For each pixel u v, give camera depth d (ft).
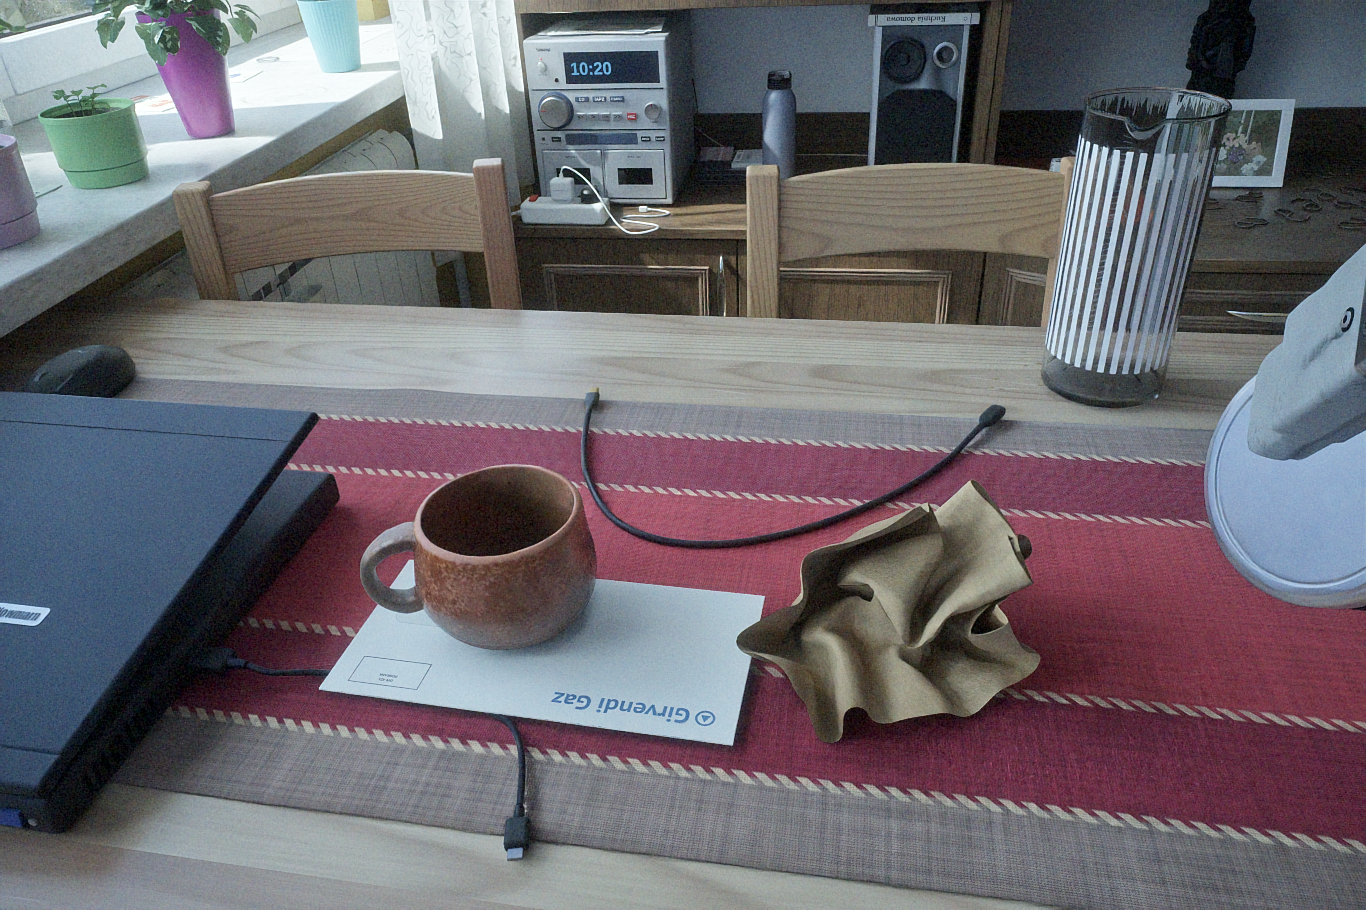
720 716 1.617
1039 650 1.740
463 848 1.457
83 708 1.539
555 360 2.800
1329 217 5.661
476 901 1.384
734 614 1.824
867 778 1.524
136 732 1.625
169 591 1.719
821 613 1.732
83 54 4.739
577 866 1.423
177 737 1.659
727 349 2.807
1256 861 1.372
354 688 1.716
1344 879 1.343
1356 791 1.463
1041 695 1.651
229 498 1.898
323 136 4.414
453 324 3.042
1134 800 1.467
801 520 2.097
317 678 1.765
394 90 5.080
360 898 1.396
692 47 7.057
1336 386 0.648
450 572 1.647
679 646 1.761
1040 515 2.072
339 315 3.142
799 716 1.637
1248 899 1.325
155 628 1.660
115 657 1.613
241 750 1.629
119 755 1.590
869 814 1.467
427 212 3.402
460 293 7.914
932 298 6.031
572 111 6.120
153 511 1.884
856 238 3.215
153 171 3.704
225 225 3.332
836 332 2.867
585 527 1.755
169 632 1.758
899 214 3.178
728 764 1.559
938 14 5.892
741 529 2.080
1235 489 1.006
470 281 8.366
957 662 1.693
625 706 1.647
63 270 2.976
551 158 6.304
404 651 1.788
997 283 5.872
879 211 3.177
